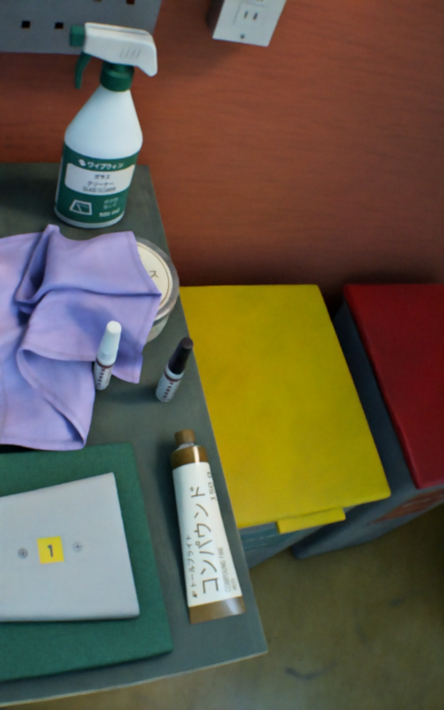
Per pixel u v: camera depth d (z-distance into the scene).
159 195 0.931
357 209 1.076
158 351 0.698
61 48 0.640
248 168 0.928
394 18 0.740
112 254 0.685
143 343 0.648
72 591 0.500
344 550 1.524
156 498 0.608
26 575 0.495
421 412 1.062
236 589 0.577
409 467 1.005
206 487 0.596
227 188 0.955
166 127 0.822
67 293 0.645
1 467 0.556
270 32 0.685
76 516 0.535
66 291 0.645
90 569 0.515
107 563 0.522
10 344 0.617
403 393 1.071
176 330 0.721
